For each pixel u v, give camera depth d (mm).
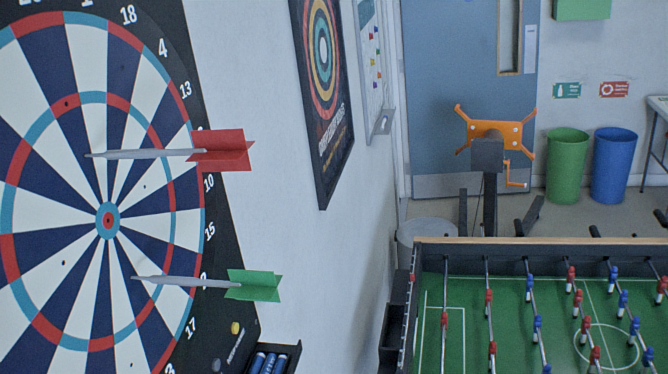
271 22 868
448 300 1740
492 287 1768
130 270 424
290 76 974
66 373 342
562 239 1709
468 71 3277
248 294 383
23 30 307
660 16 2979
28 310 311
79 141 362
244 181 757
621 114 3336
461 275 1854
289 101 968
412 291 1575
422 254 1849
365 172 1812
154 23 458
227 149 336
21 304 305
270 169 866
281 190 922
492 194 2746
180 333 502
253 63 790
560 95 3375
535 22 3074
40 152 324
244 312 666
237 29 728
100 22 382
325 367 1231
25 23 308
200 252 549
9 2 295
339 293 1389
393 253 2669
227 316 614
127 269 419
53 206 336
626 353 1404
